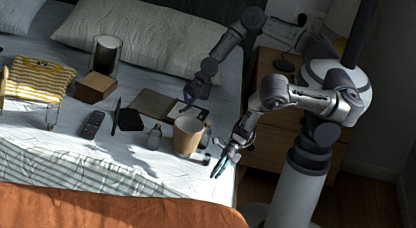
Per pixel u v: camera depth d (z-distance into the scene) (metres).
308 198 3.036
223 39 3.067
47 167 2.627
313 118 2.928
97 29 3.359
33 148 2.702
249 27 3.047
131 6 3.523
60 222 2.425
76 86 3.078
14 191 2.488
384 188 4.141
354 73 2.830
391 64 3.898
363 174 4.178
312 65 2.853
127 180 2.623
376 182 4.169
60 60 3.305
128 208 2.541
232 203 2.878
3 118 2.907
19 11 3.354
